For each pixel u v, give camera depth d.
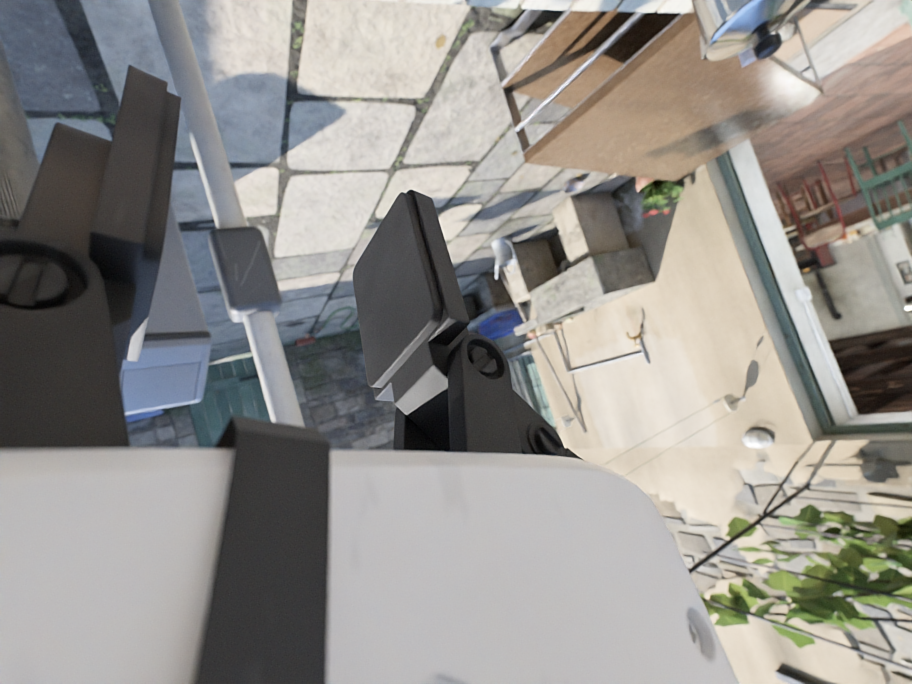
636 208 3.522
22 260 0.052
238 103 1.558
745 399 3.136
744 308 3.005
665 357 3.596
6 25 1.149
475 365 0.088
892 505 2.471
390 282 0.103
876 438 2.616
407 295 0.095
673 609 0.058
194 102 0.638
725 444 3.338
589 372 4.364
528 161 1.610
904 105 3.993
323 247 2.917
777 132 3.571
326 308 4.349
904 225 9.393
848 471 2.721
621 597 0.054
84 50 1.251
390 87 1.698
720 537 3.566
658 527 0.066
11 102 0.776
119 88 1.384
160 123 0.070
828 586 2.073
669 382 3.617
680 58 1.307
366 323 0.110
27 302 0.050
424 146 2.143
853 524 2.475
